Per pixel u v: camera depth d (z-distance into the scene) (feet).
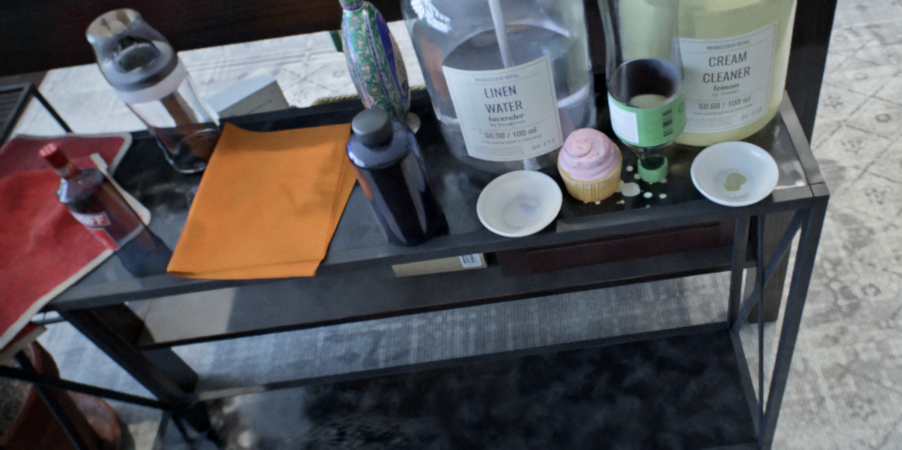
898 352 4.402
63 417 3.471
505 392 4.135
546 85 2.181
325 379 4.302
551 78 2.176
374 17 2.337
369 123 2.029
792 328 2.875
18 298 2.325
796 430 4.160
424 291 4.222
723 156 2.381
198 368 4.822
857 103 5.799
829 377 4.343
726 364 4.111
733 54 2.124
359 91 2.398
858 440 4.087
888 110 5.716
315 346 4.843
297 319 4.183
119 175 2.674
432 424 4.054
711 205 2.307
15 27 2.640
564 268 4.228
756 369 4.425
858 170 5.354
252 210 2.473
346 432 4.074
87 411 4.643
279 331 4.205
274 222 2.428
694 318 4.694
